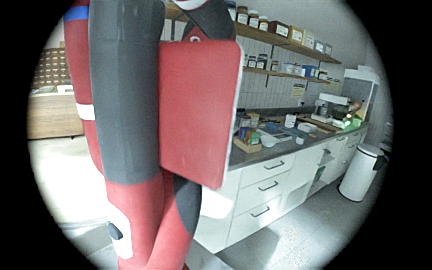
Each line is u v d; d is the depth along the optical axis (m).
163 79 0.175
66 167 1.862
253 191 1.001
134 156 0.177
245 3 1.228
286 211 1.431
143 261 0.223
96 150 0.318
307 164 1.297
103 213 1.347
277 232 1.350
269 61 1.559
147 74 0.160
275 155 0.951
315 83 2.111
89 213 1.312
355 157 1.737
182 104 0.170
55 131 2.384
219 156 0.167
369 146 1.686
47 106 2.213
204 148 0.171
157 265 0.231
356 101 2.239
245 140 0.955
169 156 0.201
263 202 1.123
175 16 0.936
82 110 0.295
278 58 1.607
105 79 0.145
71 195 1.459
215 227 0.933
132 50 0.143
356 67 2.751
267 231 1.358
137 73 0.152
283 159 1.055
